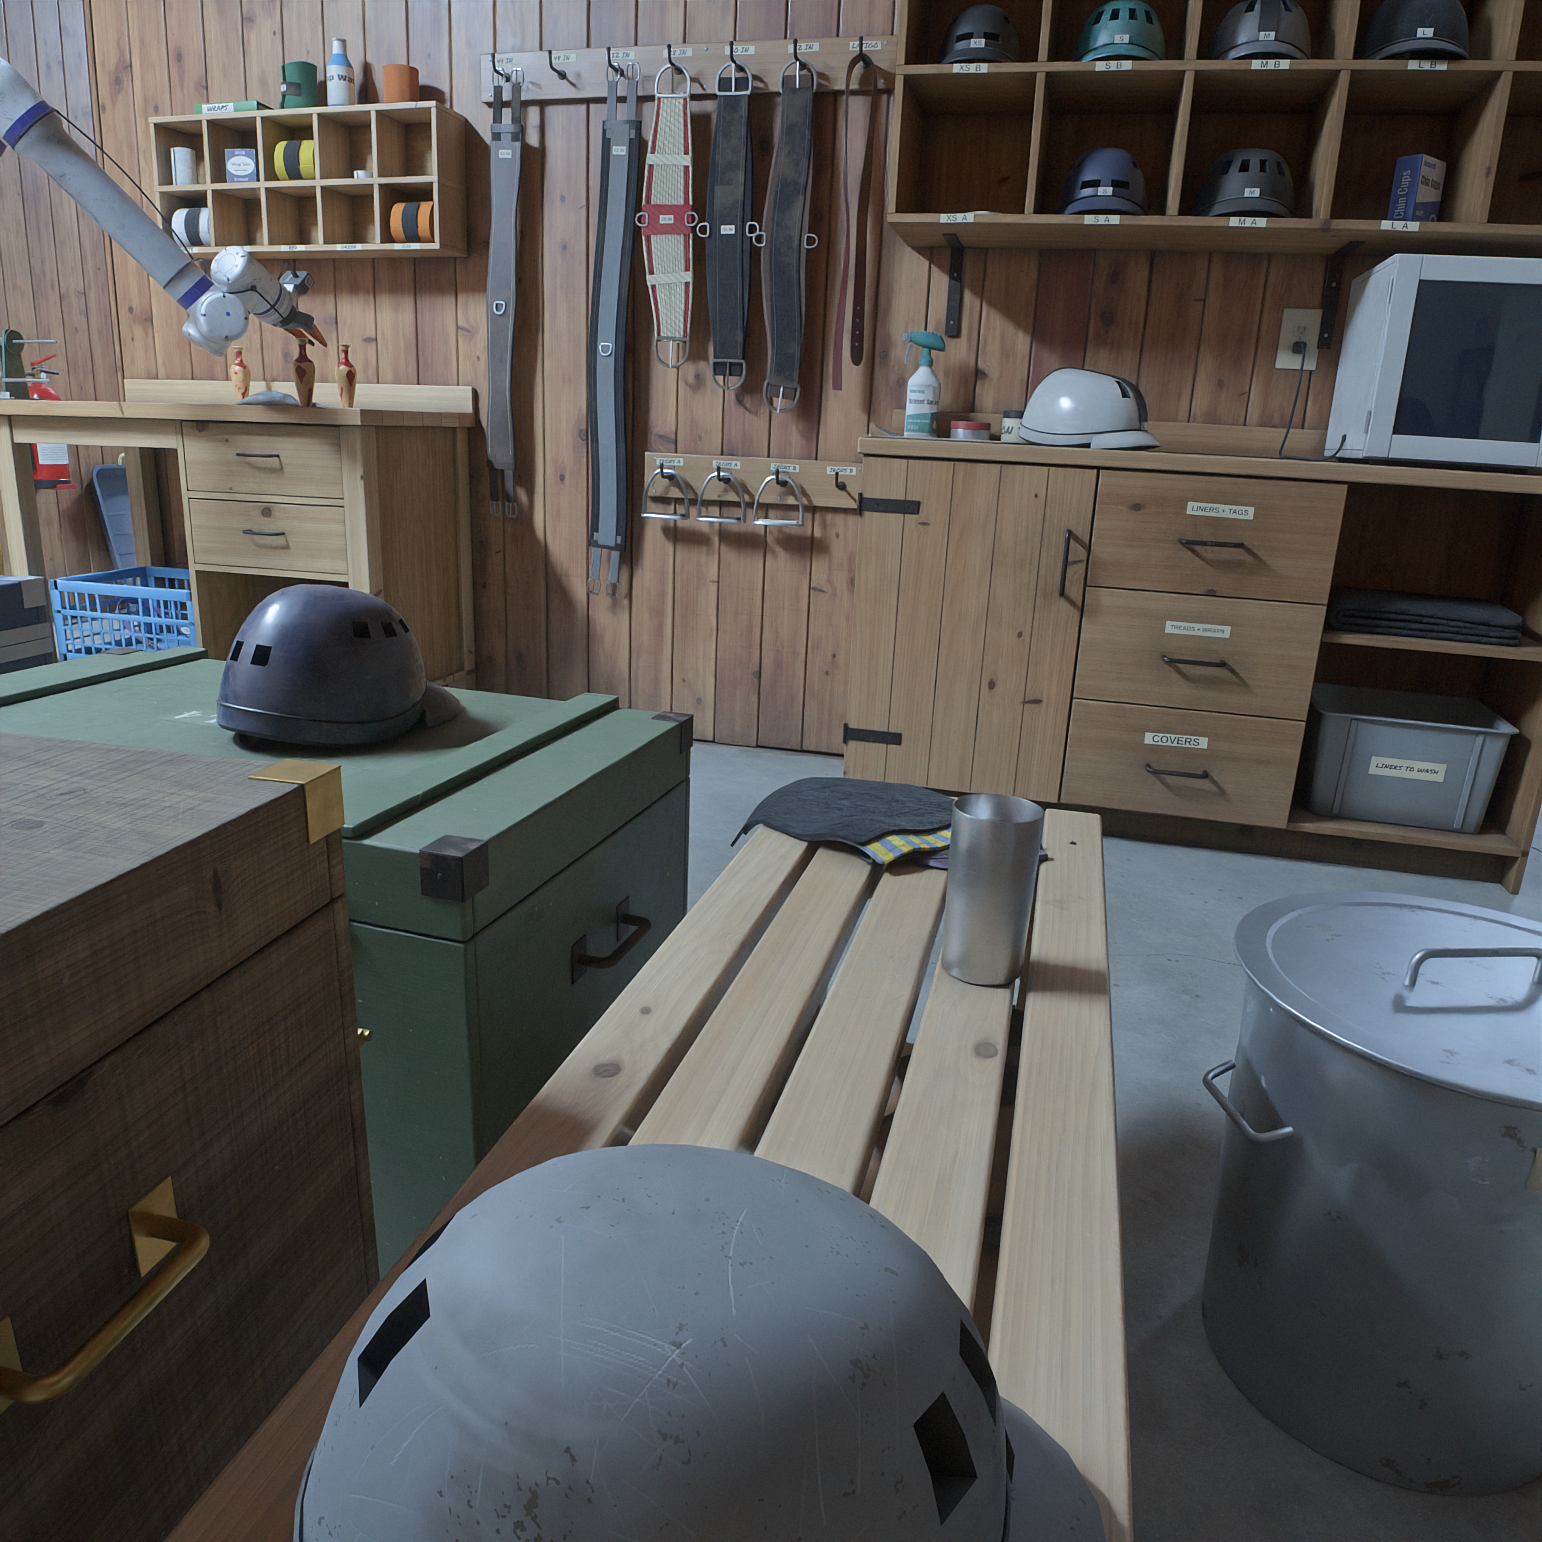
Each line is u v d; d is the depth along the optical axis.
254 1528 0.429
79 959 0.529
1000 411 2.764
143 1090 0.580
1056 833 1.255
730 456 2.949
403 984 0.983
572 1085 0.739
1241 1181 1.046
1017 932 0.888
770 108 2.703
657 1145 0.426
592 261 2.917
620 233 2.810
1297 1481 0.973
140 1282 0.589
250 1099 0.673
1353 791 2.440
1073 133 2.543
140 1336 0.593
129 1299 0.537
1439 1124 0.863
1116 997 1.843
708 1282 0.354
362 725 1.204
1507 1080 0.836
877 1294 0.372
